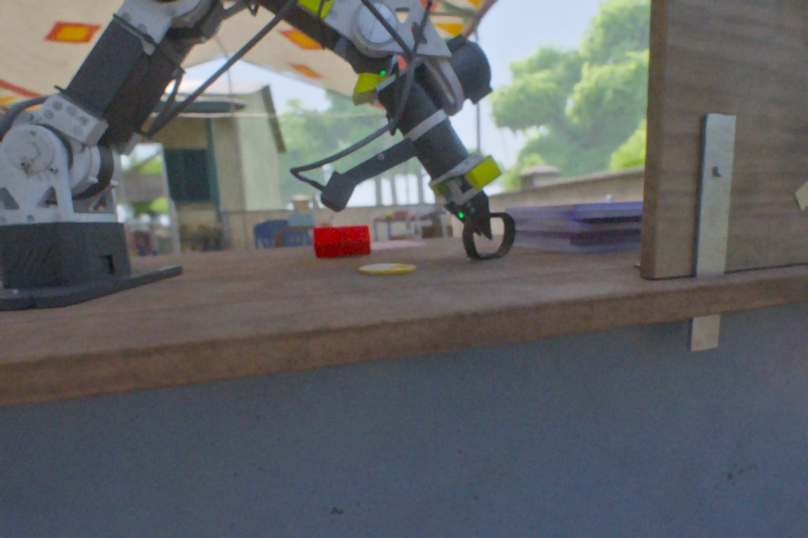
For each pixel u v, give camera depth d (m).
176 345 0.181
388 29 0.314
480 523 0.292
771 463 0.362
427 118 0.376
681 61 0.244
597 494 0.316
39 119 0.309
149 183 3.709
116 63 0.312
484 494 0.289
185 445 0.233
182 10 0.319
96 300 0.297
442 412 0.271
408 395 0.263
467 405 0.274
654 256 0.263
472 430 0.278
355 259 0.508
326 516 0.262
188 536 0.242
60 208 0.312
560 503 0.308
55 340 0.190
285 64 5.276
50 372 0.170
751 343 0.332
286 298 0.269
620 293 0.237
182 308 0.252
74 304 0.285
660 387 0.314
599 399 0.301
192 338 0.184
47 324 0.225
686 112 0.251
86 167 0.322
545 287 0.263
